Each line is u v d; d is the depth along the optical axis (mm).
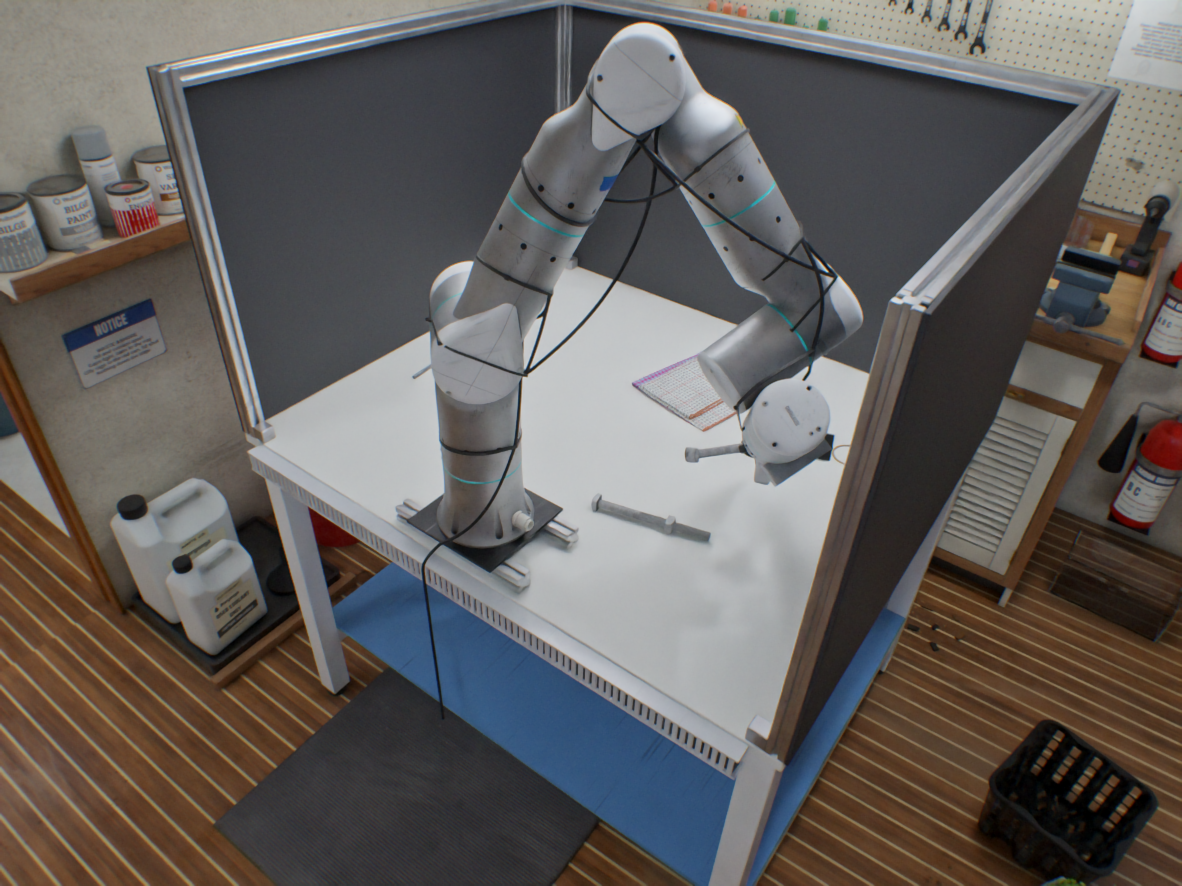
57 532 2471
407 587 2050
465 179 1816
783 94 1654
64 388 1884
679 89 879
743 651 1222
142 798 1828
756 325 1086
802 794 1655
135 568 2102
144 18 1724
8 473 2672
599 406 1701
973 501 2258
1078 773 1858
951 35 2233
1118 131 2116
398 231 1714
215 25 1857
